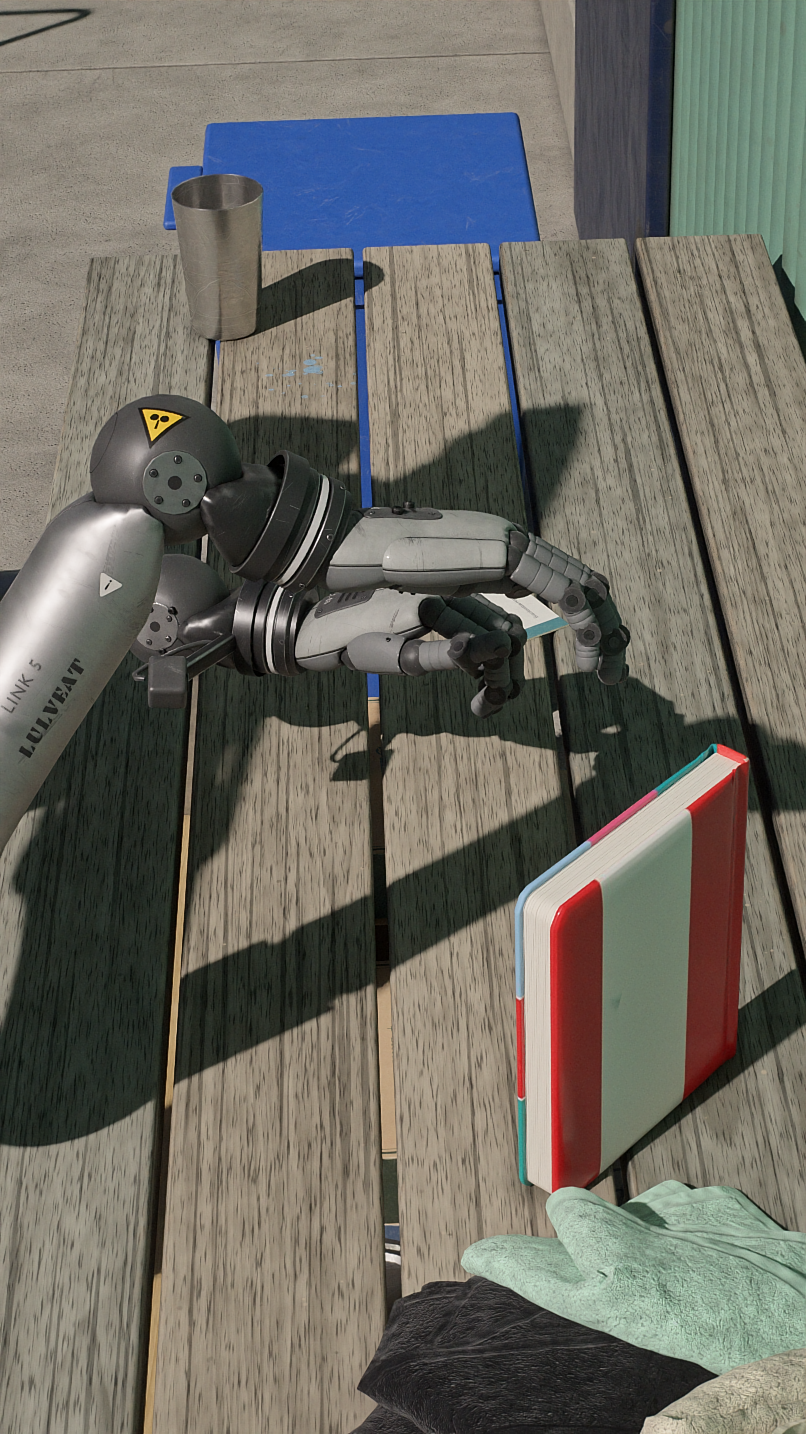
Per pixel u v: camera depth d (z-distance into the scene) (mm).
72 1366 1348
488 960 1605
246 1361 1348
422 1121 1490
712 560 1992
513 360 2293
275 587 1669
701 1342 1270
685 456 2138
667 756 1775
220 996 1584
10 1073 1532
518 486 2082
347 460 2124
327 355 2278
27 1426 1316
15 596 1297
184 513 1282
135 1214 1436
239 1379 1338
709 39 2938
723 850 1421
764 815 1770
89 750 1799
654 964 1405
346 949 1617
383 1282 1392
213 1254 1410
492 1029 1553
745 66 2650
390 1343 1324
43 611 1286
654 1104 1464
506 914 1641
